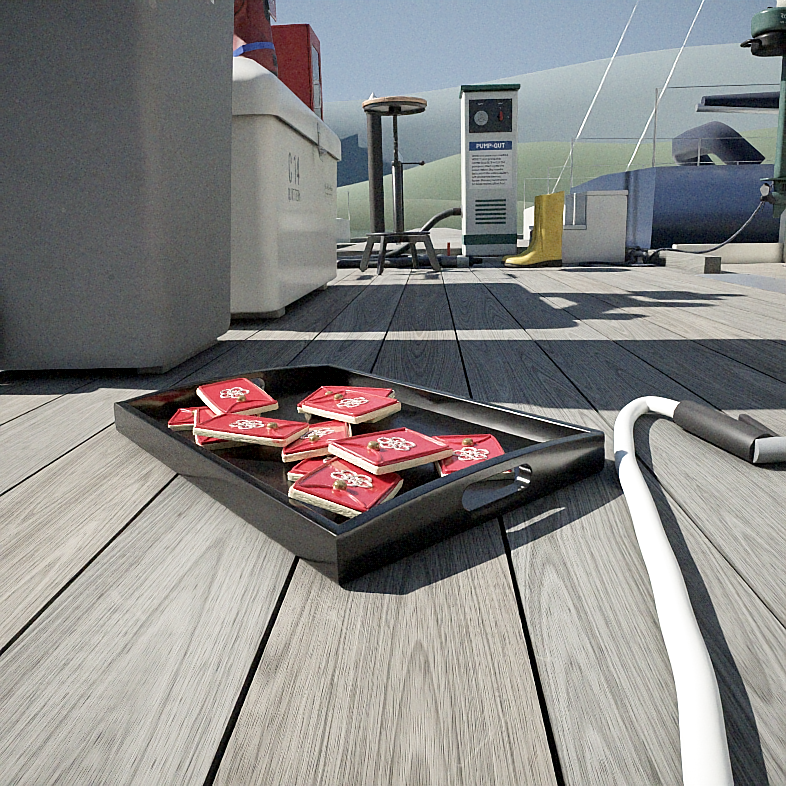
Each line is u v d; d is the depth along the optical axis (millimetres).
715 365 1009
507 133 3786
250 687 325
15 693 320
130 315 992
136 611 393
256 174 1469
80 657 349
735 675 320
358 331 1434
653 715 296
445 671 333
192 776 270
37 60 890
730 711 296
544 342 1241
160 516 527
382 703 312
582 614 378
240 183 1476
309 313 1762
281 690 322
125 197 940
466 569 433
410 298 2050
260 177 1472
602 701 307
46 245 967
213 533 495
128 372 1082
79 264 973
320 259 2169
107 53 884
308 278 1962
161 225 969
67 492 580
